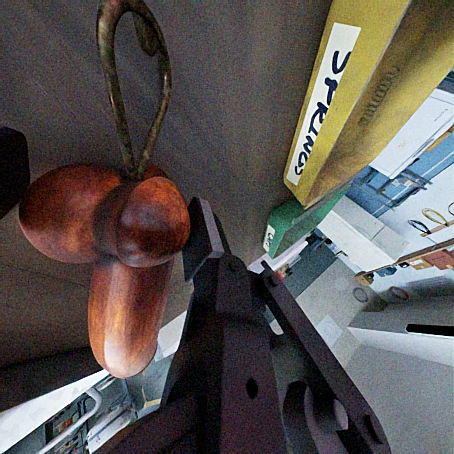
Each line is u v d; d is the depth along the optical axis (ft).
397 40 0.344
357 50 0.207
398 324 8.715
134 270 0.209
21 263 0.215
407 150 6.229
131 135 0.188
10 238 0.188
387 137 0.563
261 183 0.448
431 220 8.222
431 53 0.404
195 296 0.177
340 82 0.239
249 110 0.260
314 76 0.269
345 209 9.228
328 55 0.232
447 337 6.271
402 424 6.249
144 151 0.176
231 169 0.333
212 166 0.296
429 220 8.387
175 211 0.166
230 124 0.257
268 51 0.214
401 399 6.982
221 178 0.334
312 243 16.246
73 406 8.965
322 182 0.532
